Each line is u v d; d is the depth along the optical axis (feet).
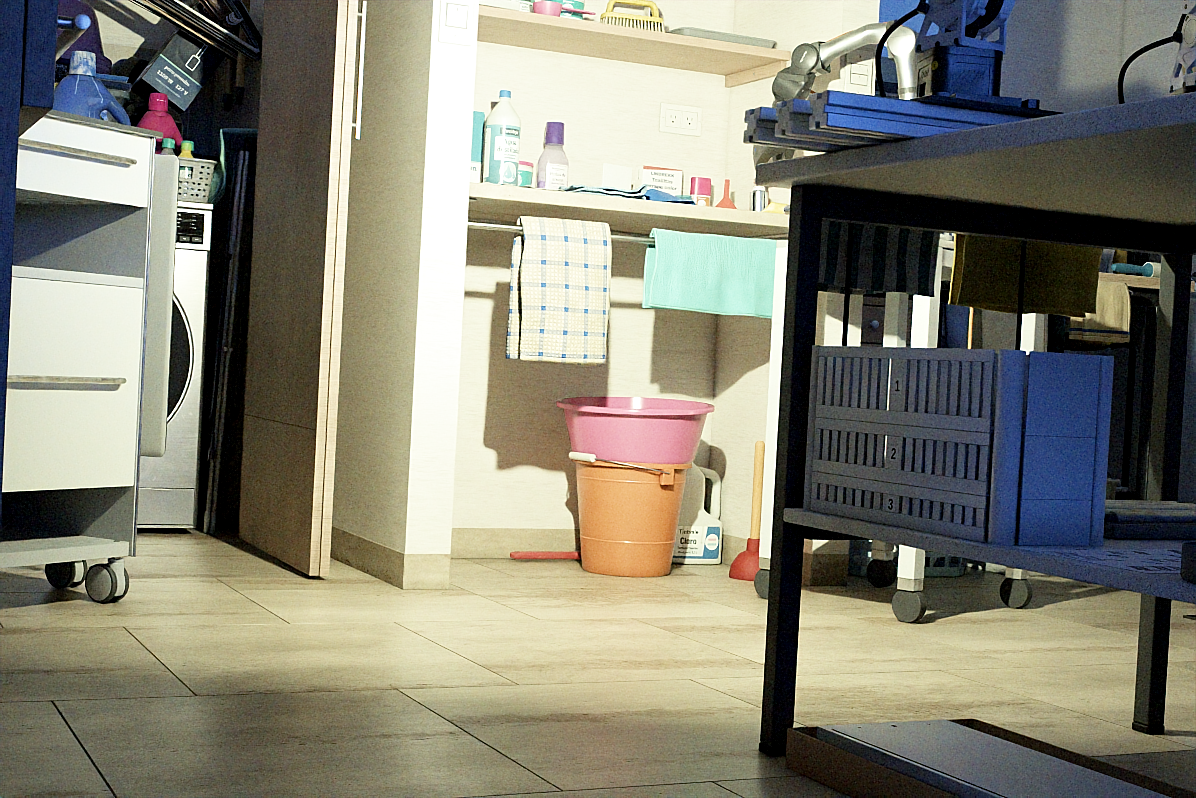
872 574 13.215
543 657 9.258
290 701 7.738
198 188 14.288
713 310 12.671
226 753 6.682
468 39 11.663
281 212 13.043
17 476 9.538
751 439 13.955
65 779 6.154
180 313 13.993
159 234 10.688
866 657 9.834
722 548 14.308
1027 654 10.260
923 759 6.425
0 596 10.370
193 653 8.809
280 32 13.317
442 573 11.766
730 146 14.464
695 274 12.576
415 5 11.911
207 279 14.236
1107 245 7.801
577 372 14.018
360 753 6.805
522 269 11.976
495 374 13.709
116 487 10.405
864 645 10.276
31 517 10.752
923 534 6.225
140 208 10.326
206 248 14.198
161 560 12.507
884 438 6.560
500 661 9.063
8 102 3.251
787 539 7.128
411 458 11.639
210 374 16.015
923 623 11.353
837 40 12.444
